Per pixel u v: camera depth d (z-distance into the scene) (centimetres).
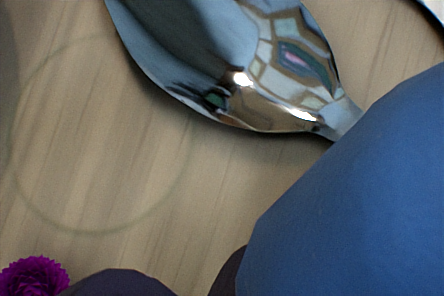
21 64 19.0
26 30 19.2
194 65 17.0
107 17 18.5
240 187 16.3
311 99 15.8
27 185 18.1
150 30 17.3
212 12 17.3
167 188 16.9
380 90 15.8
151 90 17.6
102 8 18.6
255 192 16.2
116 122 17.7
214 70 16.9
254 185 16.2
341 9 16.6
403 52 15.9
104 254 17.0
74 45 18.6
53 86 18.5
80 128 18.0
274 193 16.1
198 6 17.4
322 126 15.4
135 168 17.3
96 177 17.5
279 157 16.2
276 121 15.8
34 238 17.7
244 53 16.9
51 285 16.1
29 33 19.1
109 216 17.2
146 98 17.6
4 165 18.4
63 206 17.6
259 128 15.7
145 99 17.6
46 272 16.1
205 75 16.8
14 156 18.4
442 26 15.7
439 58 15.6
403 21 16.0
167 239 16.6
